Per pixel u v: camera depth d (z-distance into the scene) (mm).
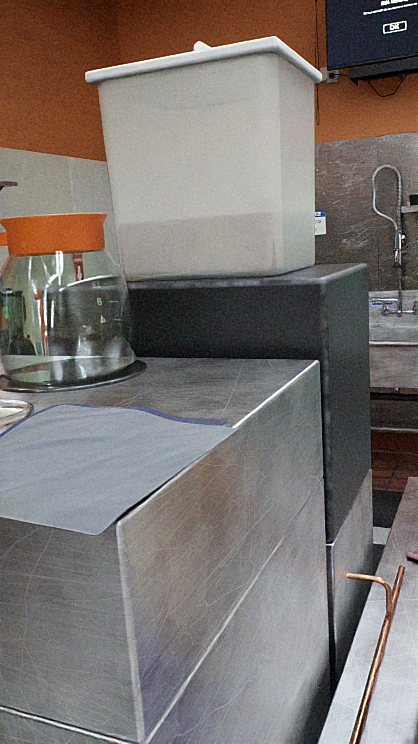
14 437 469
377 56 3870
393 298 4252
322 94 4303
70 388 635
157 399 580
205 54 753
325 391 753
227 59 754
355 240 4419
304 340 749
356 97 4226
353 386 880
